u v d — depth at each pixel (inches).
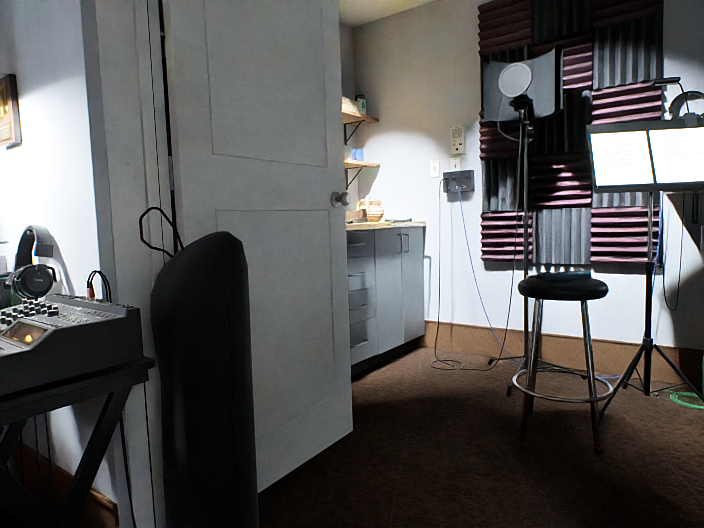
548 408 84.43
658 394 87.50
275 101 60.93
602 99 97.49
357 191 136.66
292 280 64.26
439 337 124.72
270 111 60.23
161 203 49.73
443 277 123.01
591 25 97.29
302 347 66.22
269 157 60.25
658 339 95.76
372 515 55.46
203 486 43.99
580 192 100.31
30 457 58.84
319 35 67.91
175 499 45.25
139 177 47.74
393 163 129.02
